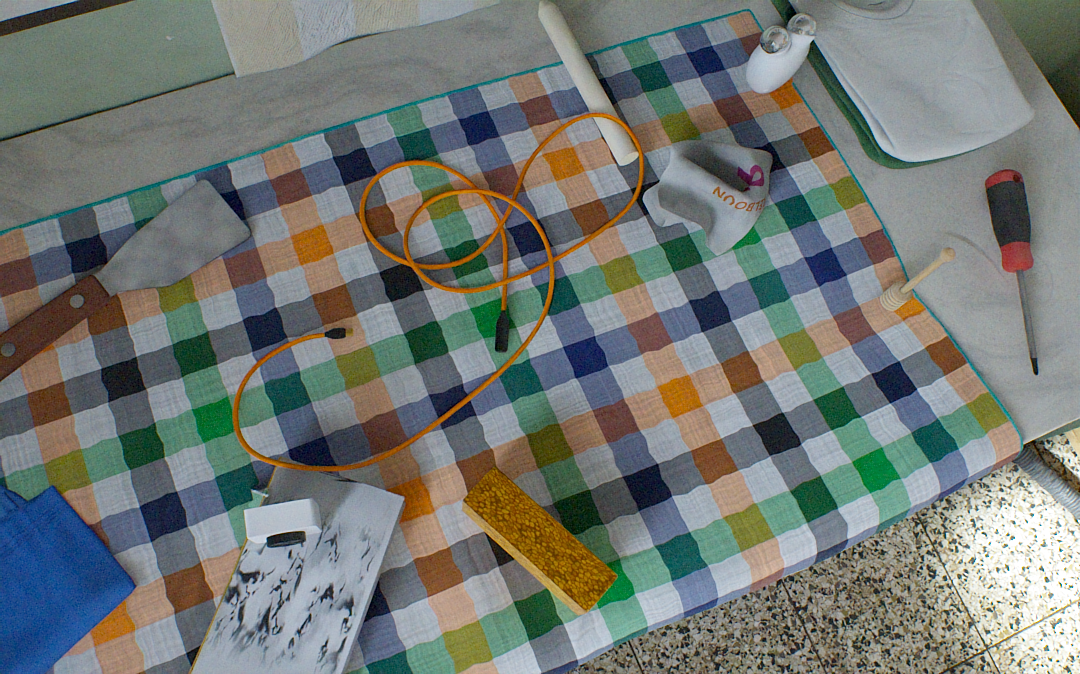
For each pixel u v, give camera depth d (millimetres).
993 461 798
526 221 821
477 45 878
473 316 785
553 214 826
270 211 797
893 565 1655
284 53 748
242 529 706
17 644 652
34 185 782
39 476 703
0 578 667
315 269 784
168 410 731
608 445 761
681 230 835
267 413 739
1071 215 890
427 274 794
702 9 922
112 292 743
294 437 735
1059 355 837
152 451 719
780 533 750
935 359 820
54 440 713
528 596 712
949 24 907
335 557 680
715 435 773
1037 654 1630
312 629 662
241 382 741
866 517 766
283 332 762
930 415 800
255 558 673
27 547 677
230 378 745
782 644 1587
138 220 781
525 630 699
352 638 663
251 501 708
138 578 686
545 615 709
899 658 1601
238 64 746
